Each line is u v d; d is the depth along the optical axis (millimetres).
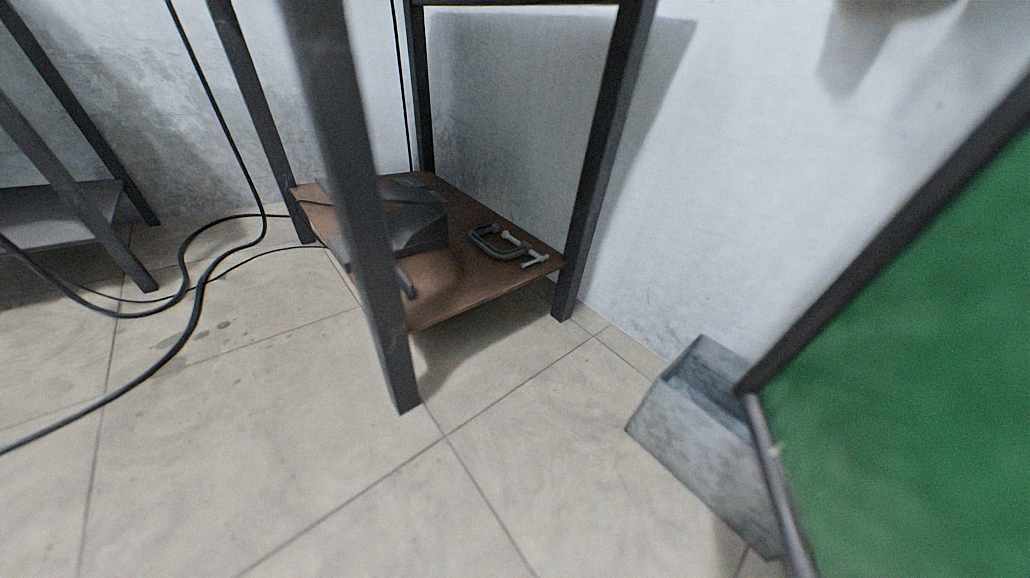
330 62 286
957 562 199
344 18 277
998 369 207
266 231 1082
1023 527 178
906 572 223
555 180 944
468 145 1226
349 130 324
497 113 1036
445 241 811
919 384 250
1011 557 179
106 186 958
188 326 763
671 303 791
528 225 1115
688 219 688
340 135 321
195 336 756
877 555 244
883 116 439
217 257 993
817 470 317
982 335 221
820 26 454
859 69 440
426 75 1097
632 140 722
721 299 694
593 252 929
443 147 1375
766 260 604
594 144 642
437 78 1228
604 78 579
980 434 206
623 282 883
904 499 237
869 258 320
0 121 586
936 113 406
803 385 368
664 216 727
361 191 364
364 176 357
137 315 774
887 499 248
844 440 298
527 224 1118
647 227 769
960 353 230
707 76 575
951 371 232
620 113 599
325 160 339
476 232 867
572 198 918
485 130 1114
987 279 227
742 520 527
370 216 386
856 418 293
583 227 741
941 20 381
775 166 546
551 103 858
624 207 798
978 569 190
